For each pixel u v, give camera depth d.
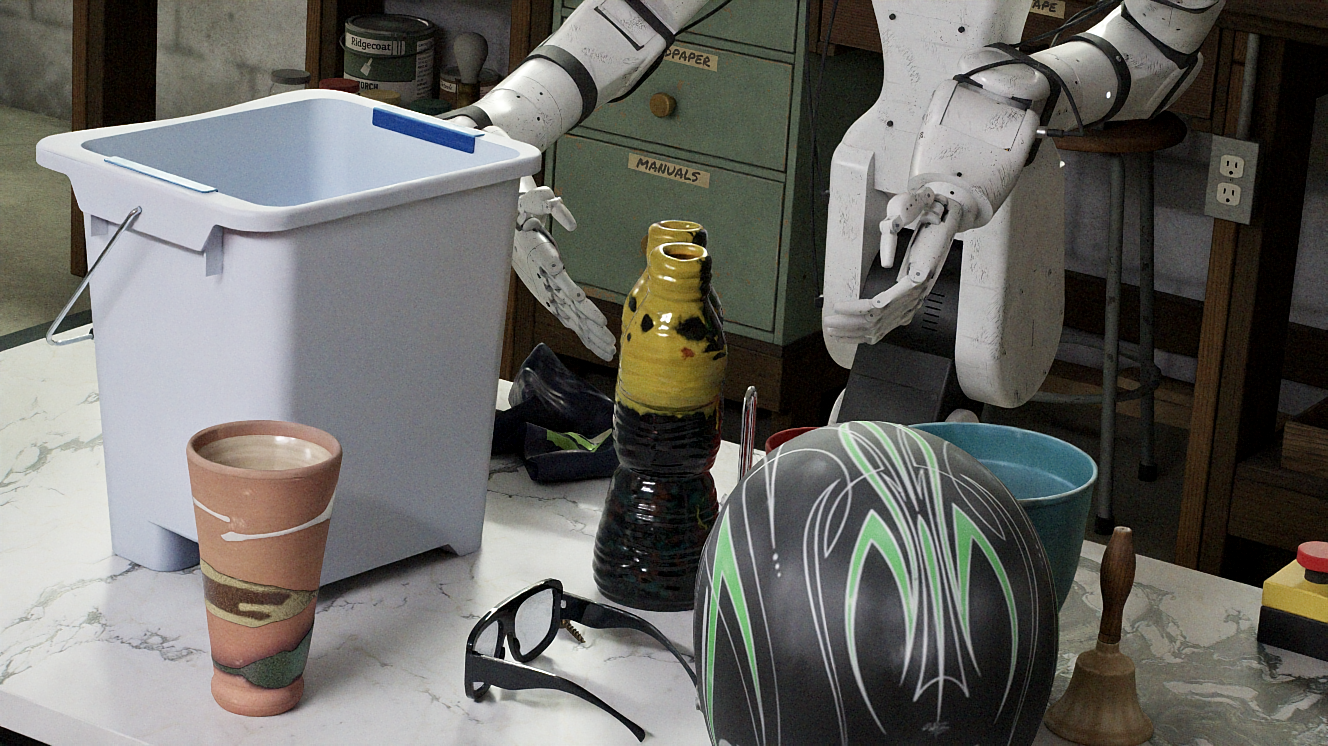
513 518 2.809
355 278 2.522
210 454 2.383
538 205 2.973
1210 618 2.690
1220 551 4.680
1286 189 4.568
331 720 2.393
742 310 5.050
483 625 2.425
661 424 2.574
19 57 6.914
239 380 2.509
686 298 2.537
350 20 6.131
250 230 2.434
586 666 2.517
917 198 2.842
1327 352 5.326
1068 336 5.165
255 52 6.544
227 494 2.315
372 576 2.663
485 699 2.446
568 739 2.388
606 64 3.318
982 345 3.169
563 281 2.966
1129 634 2.646
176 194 2.471
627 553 2.619
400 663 2.500
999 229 3.125
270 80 6.538
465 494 2.696
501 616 2.458
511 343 5.315
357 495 2.595
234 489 2.311
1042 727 2.461
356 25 6.093
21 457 2.875
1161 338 5.490
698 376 2.548
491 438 2.705
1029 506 2.442
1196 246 5.482
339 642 2.530
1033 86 2.975
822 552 2.180
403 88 6.097
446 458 2.665
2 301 5.668
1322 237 5.351
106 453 2.646
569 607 2.529
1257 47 4.446
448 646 2.537
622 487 2.621
